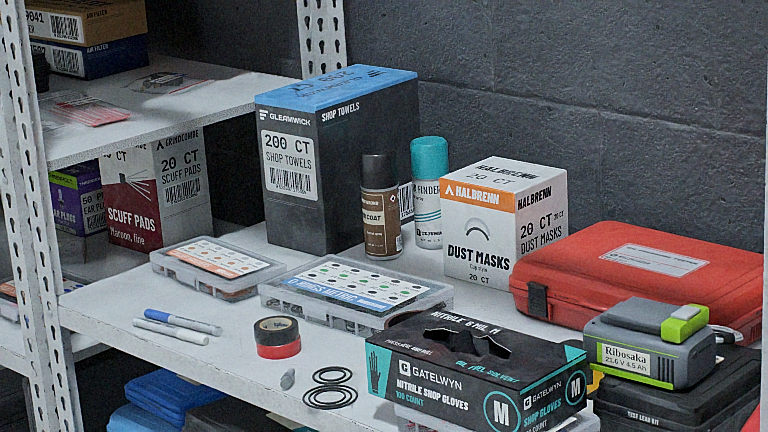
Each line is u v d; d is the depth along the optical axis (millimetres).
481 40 2356
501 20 2316
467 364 1625
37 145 2125
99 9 2651
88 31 2640
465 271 2143
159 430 2179
